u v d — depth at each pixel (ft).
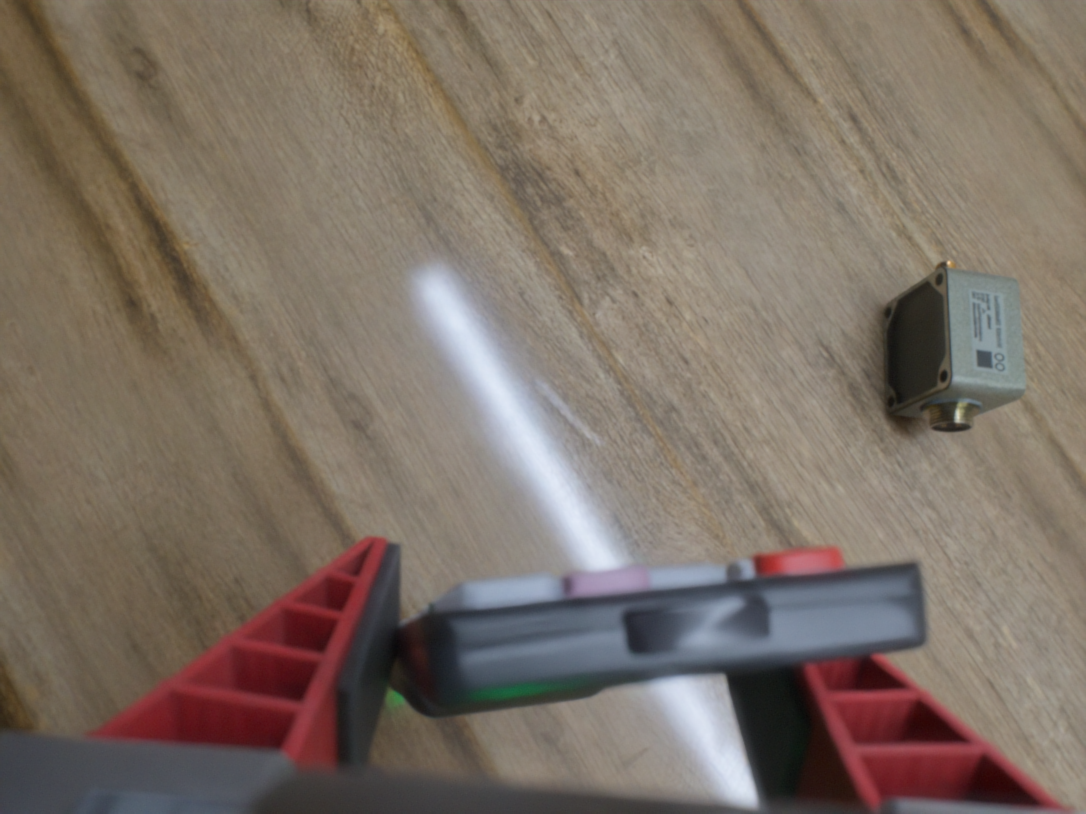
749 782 0.861
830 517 0.947
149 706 0.291
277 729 0.298
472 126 0.989
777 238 1.024
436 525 0.869
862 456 0.972
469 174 0.973
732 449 0.946
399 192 0.952
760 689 0.371
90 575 0.801
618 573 0.286
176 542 0.821
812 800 0.318
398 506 0.867
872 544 0.948
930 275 0.938
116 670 0.785
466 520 0.875
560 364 0.935
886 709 0.327
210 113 0.936
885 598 0.275
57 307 0.856
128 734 0.284
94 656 0.785
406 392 0.897
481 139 0.986
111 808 0.184
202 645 0.803
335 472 0.864
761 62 1.083
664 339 0.965
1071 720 0.938
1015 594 0.963
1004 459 1.004
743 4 1.101
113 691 0.781
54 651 0.780
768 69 1.083
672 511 0.916
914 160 1.088
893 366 0.999
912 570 0.280
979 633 0.944
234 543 0.830
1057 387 1.041
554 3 1.050
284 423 0.867
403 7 1.011
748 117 1.059
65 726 0.767
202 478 0.840
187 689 0.300
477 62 1.011
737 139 1.049
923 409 0.940
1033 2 1.190
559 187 0.989
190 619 0.807
